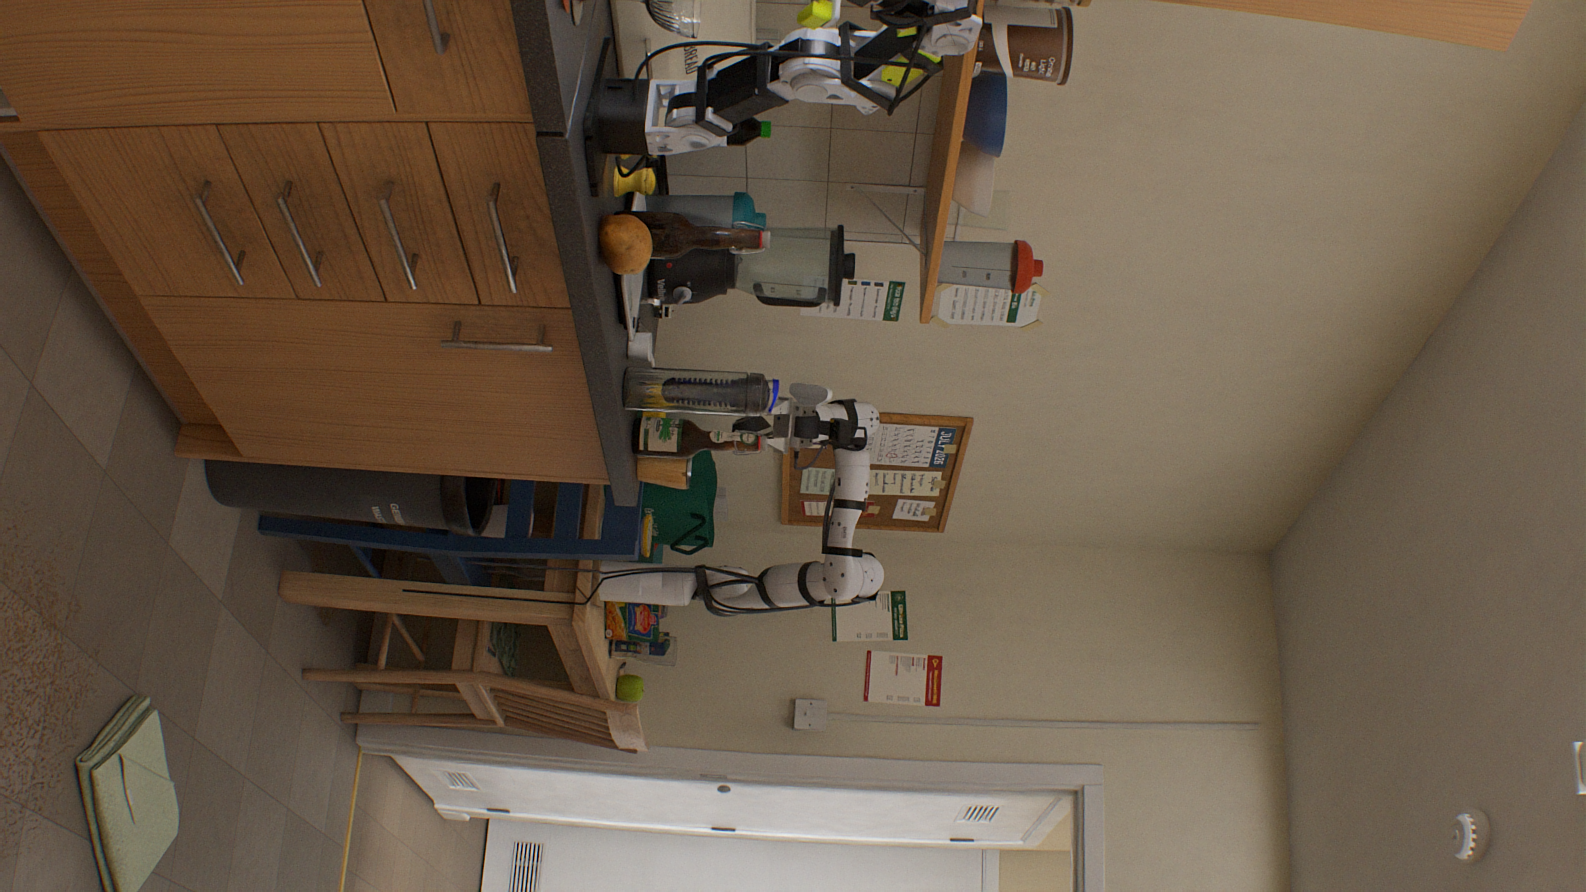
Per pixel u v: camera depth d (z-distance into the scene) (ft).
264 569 9.557
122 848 6.888
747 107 5.354
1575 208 7.103
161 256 6.070
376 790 12.413
